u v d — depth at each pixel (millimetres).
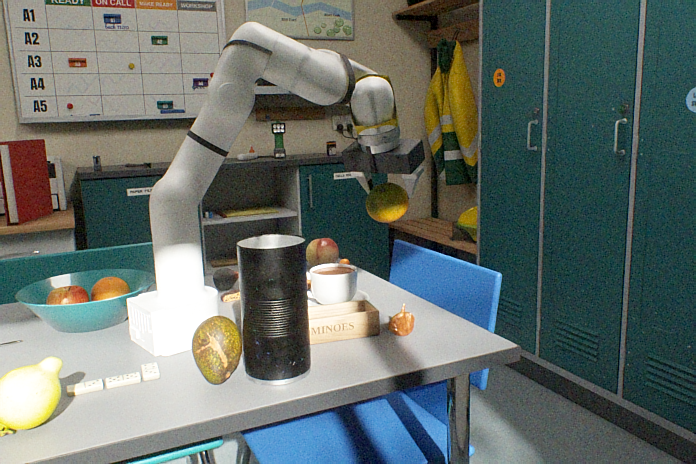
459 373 914
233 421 768
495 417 2179
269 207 3262
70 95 2885
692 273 1738
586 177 2060
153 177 2741
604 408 2135
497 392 2373
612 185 1963
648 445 1966
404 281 1441
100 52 2911
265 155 3361
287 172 3186
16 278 1419
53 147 2905
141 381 872
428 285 1349
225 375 845
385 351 953
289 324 835
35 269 1437
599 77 1965
